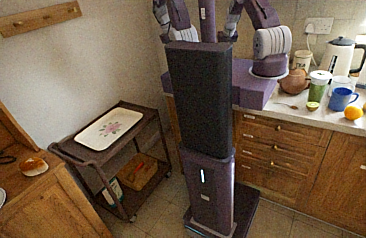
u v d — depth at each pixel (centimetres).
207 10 66.6
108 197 159.8
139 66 194.7
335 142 105.9
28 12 113.6
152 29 197.5
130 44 179.7
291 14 134.5
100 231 137.7
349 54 114.2
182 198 180.6
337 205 128.1
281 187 143.9
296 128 113.0
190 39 90.0
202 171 98.5
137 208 163.4
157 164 197.8
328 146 109.1
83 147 136.9
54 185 104.1
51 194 103.3
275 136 122.6
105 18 154.3
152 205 178.6
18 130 104.5
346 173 112.7
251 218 142.0
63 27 131.6
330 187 124.0
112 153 128.4
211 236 132.9
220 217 115.7
